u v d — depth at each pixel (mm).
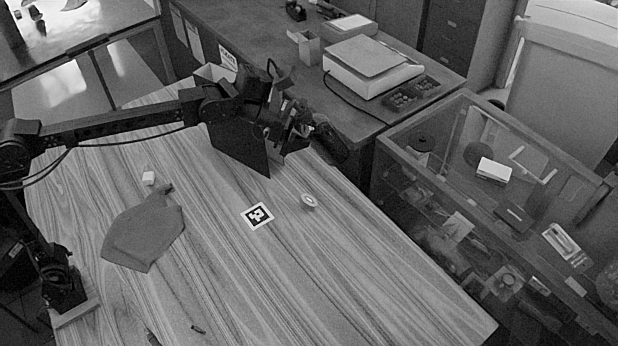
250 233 1161
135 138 1459
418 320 971
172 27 2676
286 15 2012
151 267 1081
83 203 1241
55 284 876
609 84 1693
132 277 1058
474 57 2707
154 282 1049
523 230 1061
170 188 1278
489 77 3075
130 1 2386
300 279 1058
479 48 2676
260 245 1133
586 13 1765
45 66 1930
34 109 2672
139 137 1462
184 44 2606
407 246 1123
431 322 966
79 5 2407
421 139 1312
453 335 939
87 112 2611
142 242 1122
